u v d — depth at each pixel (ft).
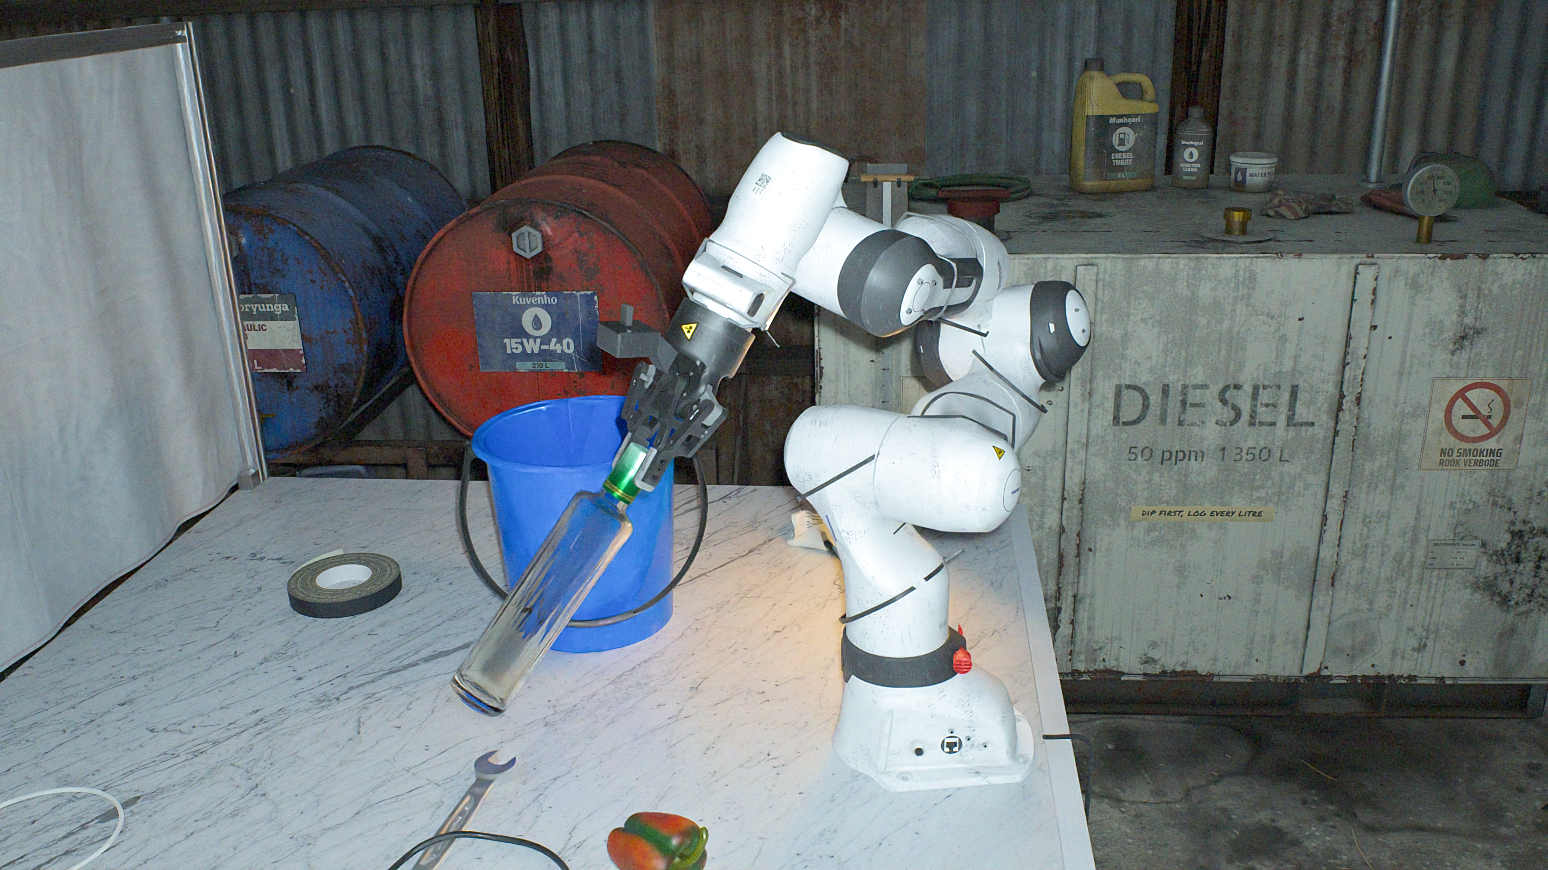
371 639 5.544
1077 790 4.437
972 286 4.429
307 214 9.198
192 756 4.735
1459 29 11.092
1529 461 8.421
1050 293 4.900
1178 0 10.981
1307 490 8.619
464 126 12.149
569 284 8.908
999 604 5.702
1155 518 8.777
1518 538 8.617
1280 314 8.215
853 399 8.652
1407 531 8.664
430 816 4.375
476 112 12.058
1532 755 9.052
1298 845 8.242
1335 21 11.202
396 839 4.261
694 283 3.633
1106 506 8.777
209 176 6.654
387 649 5.460
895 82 11.656
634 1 11.637
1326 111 11.474
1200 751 9.243
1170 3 11.263
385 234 9.882
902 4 11.435
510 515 5.249
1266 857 8.145
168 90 6.463
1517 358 8.186
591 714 4.954
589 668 5.277
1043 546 8.919
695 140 12.024
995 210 8.591
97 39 5.679
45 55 5.329
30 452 5.535
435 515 6.781
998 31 11.472
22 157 5.384
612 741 4.778
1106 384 8.473
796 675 5.186
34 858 4.186
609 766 4.630
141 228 6.277
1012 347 4.948
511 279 8.928
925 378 8.558
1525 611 8.802
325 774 4.616
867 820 4.302
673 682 5.160
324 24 11.921
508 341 9.088
